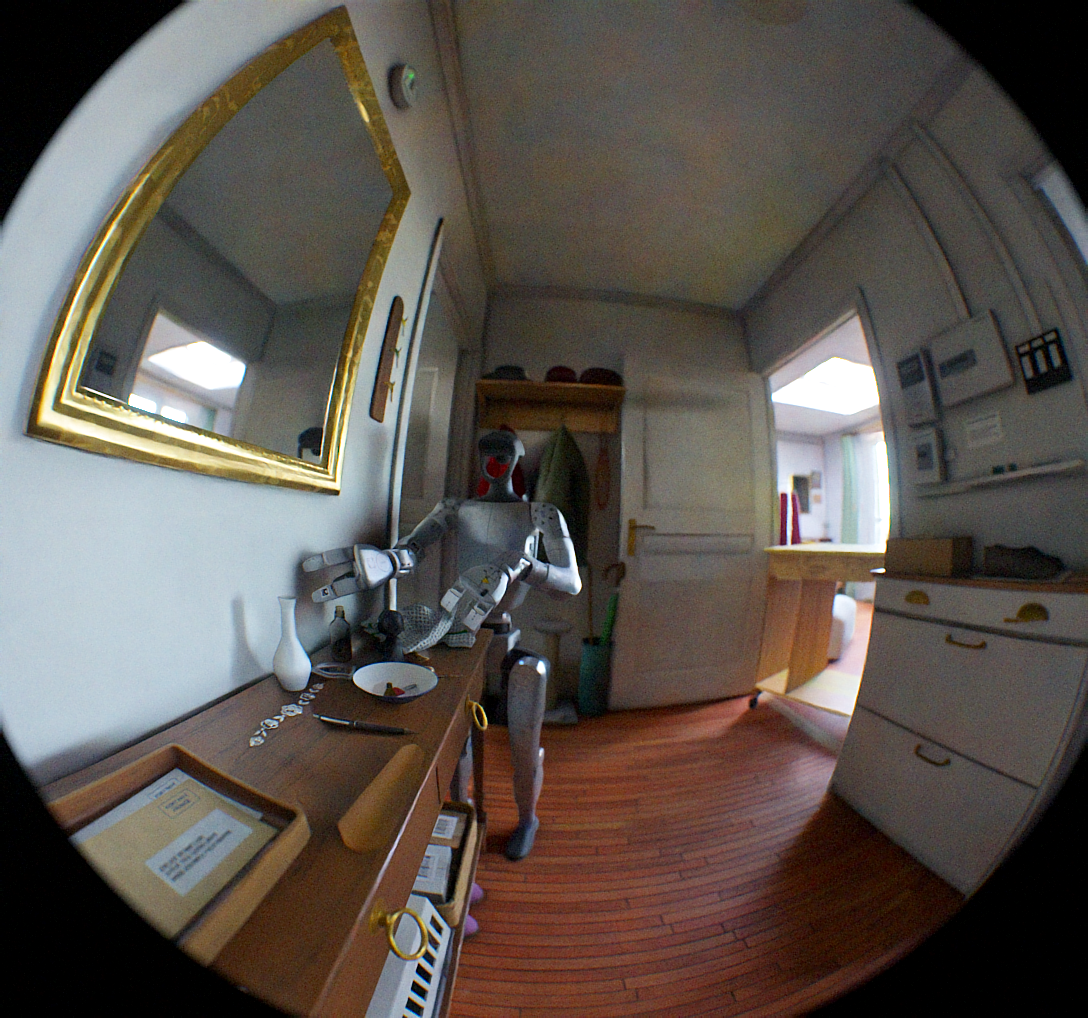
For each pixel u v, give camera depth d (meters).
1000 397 0.498
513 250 1.817
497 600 0.636
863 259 1.034
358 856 0.148
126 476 0.204
